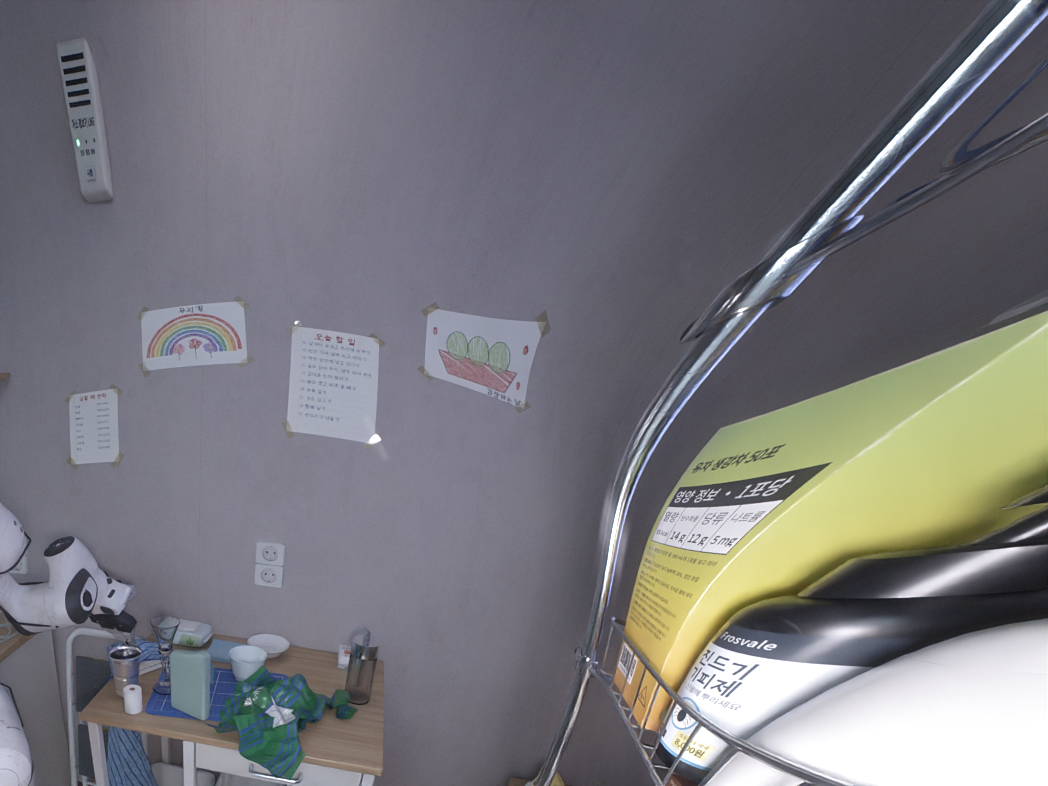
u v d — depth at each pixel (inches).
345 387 39.97
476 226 29.16
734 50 26.35
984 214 23.27
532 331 31.02
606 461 34.26
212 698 45.70
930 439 6.44
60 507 53.90
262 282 35.15
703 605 7.74
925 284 23.39
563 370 31.77
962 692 5.25
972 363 6.25
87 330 41.51
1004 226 22.63
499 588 45.81
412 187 29.08
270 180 30.67
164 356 42.13
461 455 40.18
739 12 26.09
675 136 27.11
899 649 6.05
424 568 47.33
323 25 27.96
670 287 28.93
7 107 33.54
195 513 50.74
